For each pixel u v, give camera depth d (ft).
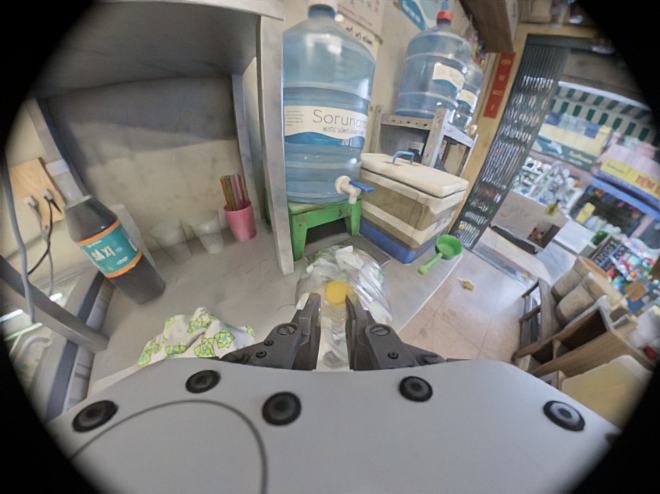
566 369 1.443
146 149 0.938
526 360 2.322
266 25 0.403
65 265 0.762
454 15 1.618
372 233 1.745
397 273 1.465
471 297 4.364
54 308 0.353
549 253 7.159
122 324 0.746
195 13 0.284
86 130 0.568
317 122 0.878
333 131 0.933
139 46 0.339
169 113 0.914
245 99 1.212
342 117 0.898
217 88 1.026
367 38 1.377
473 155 5.123
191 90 0.919
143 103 0.754
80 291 0.654
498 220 8.096
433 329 3.545
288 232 1.111
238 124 1.228
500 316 3.785
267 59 0.493
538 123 3.154
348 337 0.265
